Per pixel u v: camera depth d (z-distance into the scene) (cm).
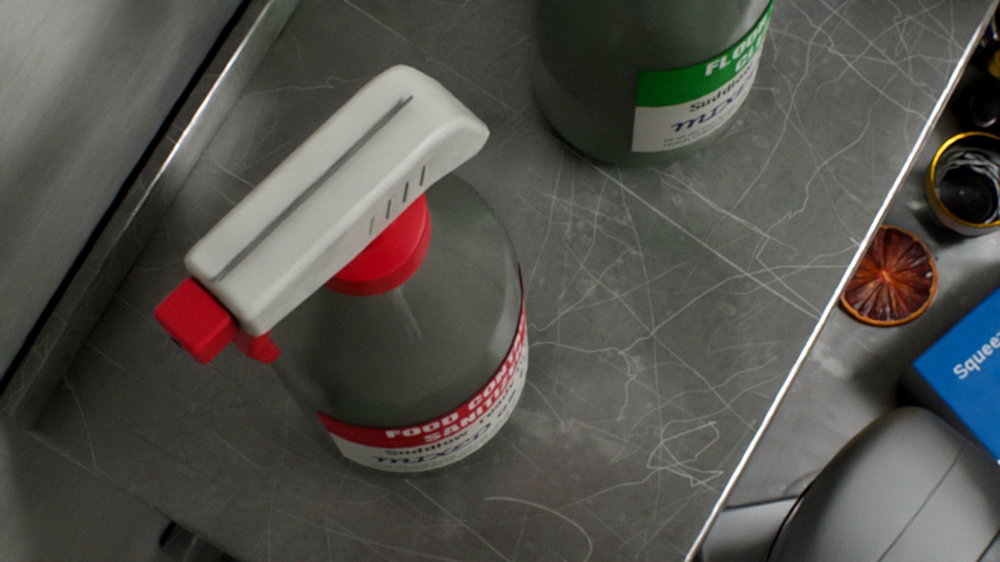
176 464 75.6
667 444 75.2
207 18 74.8
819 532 80.3
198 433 75.8
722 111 73.3
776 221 77.0
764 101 78.2
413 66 79.0
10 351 73.5
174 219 77.8
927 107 77.9
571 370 75.9
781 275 76.5
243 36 76.3
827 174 77.4
